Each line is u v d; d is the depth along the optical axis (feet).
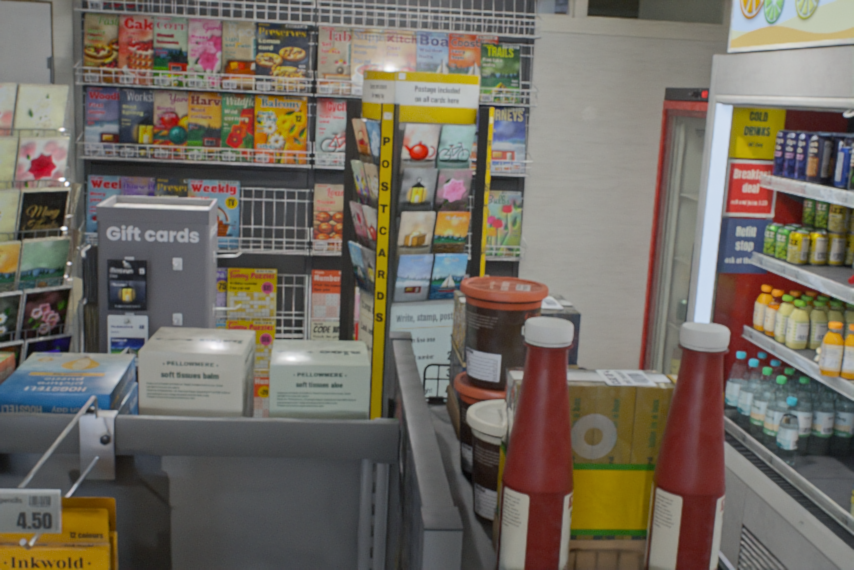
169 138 13.413
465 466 3.766
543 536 2.710
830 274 10.887
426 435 3.255
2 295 8.358
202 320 8.574
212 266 8.798
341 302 10.673
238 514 3.581
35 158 8.428
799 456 11.286
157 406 3.708
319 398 3.818
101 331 8.489
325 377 3.804
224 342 3.845
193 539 3.585
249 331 4.034
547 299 4.379
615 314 15.071
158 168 13.680
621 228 14.818
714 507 2.748
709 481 2.729
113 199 8.894
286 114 13.602
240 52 13.353
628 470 3.010
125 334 8.409
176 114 13.437
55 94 8.429
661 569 2.799
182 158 13.432
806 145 11.171
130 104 13.357
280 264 14.147
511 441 2.739
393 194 9.540
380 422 3.459
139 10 12.979
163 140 13.399
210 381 3.699
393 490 3.612
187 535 3.580
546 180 14.535
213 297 8.982
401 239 9.744
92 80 13.112
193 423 3.391
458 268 10.026
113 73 12.856
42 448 3.364
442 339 10.252
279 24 13.432
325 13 13.551
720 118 11.777
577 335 4.146
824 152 10.897
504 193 14.292
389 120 9.393
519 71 13.872
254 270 14.047
